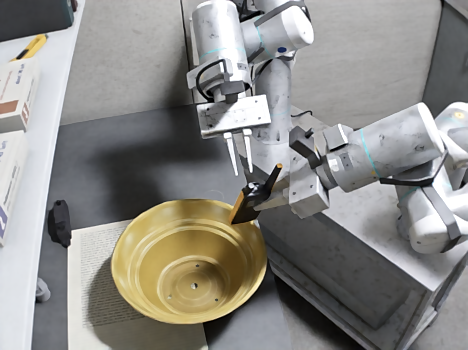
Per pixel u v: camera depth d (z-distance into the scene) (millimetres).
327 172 812
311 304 1919
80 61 1406
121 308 1006
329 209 1425
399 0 2095
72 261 1105
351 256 1783
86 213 1218
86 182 1304
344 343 1778
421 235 732
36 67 830
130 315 993
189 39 1430
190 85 921
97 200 1251
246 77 912
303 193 807
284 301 1937
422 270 1242
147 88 1524
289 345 926
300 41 947
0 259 546
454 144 983
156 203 1233
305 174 840
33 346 940
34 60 829
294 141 778
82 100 1508
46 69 879
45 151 693
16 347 459
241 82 832
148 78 1498
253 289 880
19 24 974
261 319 974
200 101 2329
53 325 978
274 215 1956
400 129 734
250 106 913
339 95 2452
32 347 938
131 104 1557
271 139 1649
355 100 2494
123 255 976
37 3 949
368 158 760
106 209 1226
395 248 1303
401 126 734
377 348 1611
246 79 910
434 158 749
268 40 957
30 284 521
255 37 965
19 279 524
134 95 1534
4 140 655
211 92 937
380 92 2483
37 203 614
